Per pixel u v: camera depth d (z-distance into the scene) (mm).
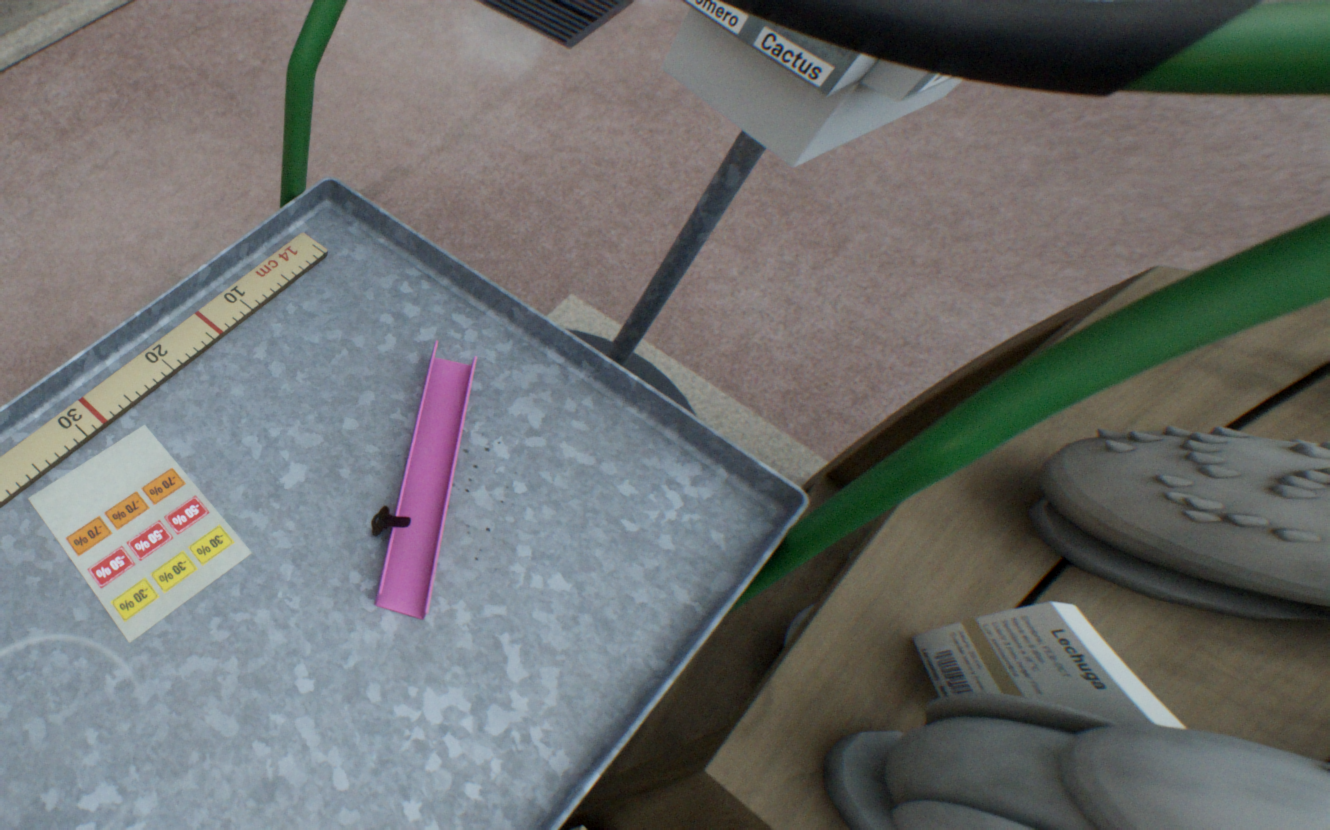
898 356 1517
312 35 677
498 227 1713
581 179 1780
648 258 1658
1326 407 873
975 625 701
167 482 675
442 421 698
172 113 1931
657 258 1657
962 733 601
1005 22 444
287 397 718
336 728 572
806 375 1501
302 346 747
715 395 1484
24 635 612
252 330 758
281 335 754
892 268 1628
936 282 1605
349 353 741
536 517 652
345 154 1843
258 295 768
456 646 600
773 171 1781
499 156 1825
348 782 554
